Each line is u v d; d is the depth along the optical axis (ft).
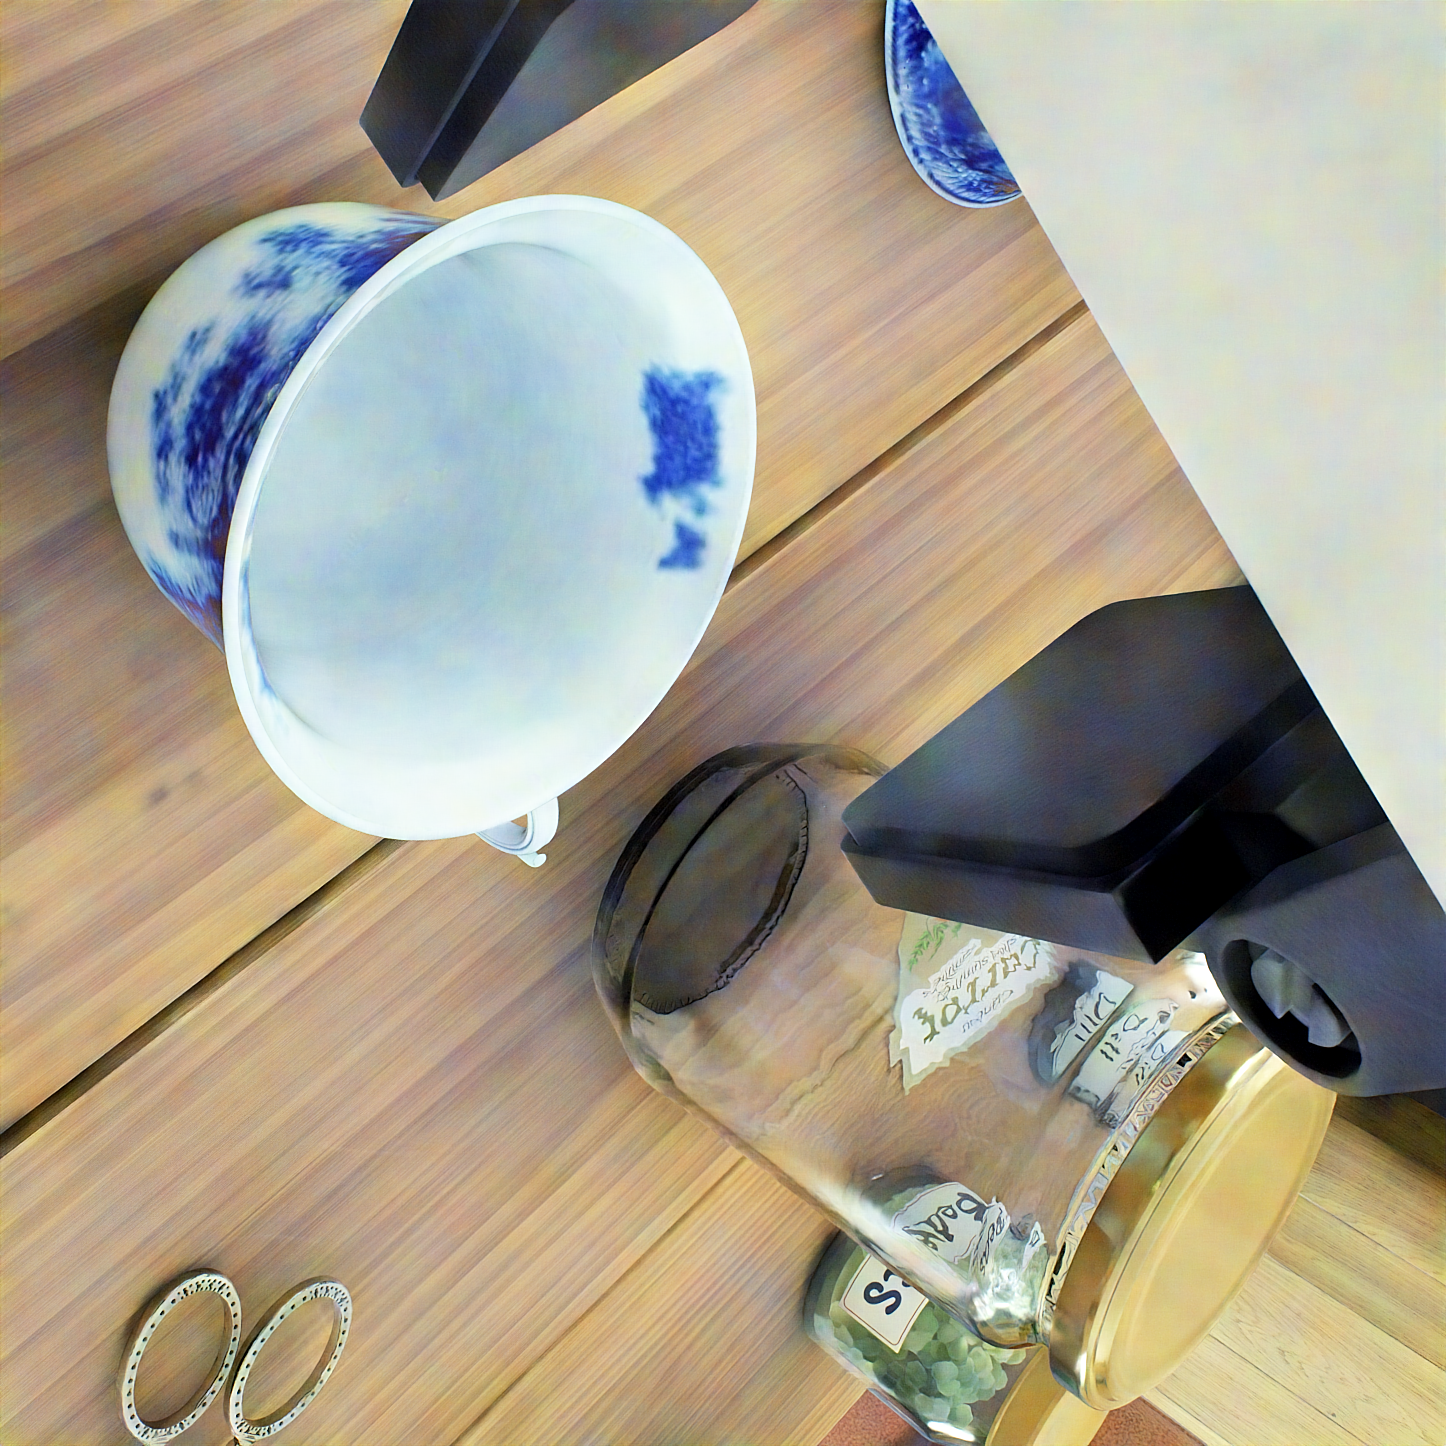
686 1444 1.747
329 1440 1.300
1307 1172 1.168
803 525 1.254
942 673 1.472
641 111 0.977
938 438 1.322
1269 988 0.314
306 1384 1.204
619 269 0.758
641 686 0.867
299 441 0.880
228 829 0.980
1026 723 0.412
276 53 0.804
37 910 0.910
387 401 0.907
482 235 0.681
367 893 1.083
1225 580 1.805
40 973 0.928
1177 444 0.196
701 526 0.858
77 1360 1.072
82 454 0.820
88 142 0.759
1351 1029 0.305
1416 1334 9.437
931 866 0.387
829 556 1.285
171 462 0.723
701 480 0.849
